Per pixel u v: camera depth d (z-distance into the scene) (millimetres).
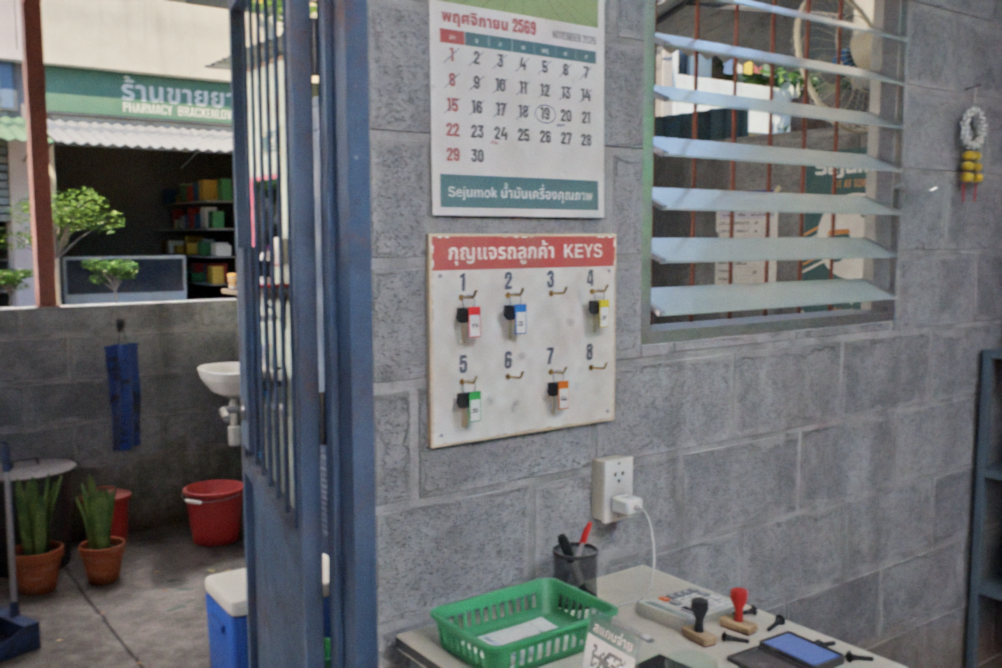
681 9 4797
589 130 1751
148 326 4541
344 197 1490
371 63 1484
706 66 21618
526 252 1681
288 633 1918
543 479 1769
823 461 2286
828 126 3677
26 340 4232
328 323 1538
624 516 1842
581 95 1734
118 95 13286
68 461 4186
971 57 2524
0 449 4207
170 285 14880
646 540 1944
